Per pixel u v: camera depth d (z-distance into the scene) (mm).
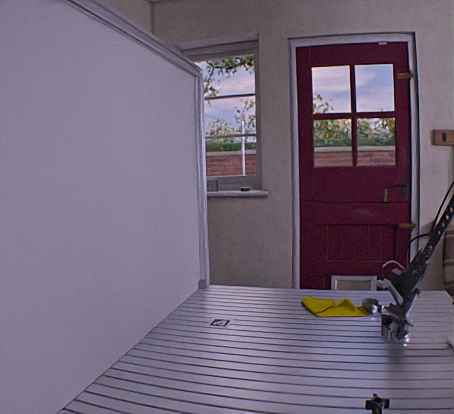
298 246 2694
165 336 1394
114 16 1120
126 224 1278
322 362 1152
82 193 1039
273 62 2597
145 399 983
